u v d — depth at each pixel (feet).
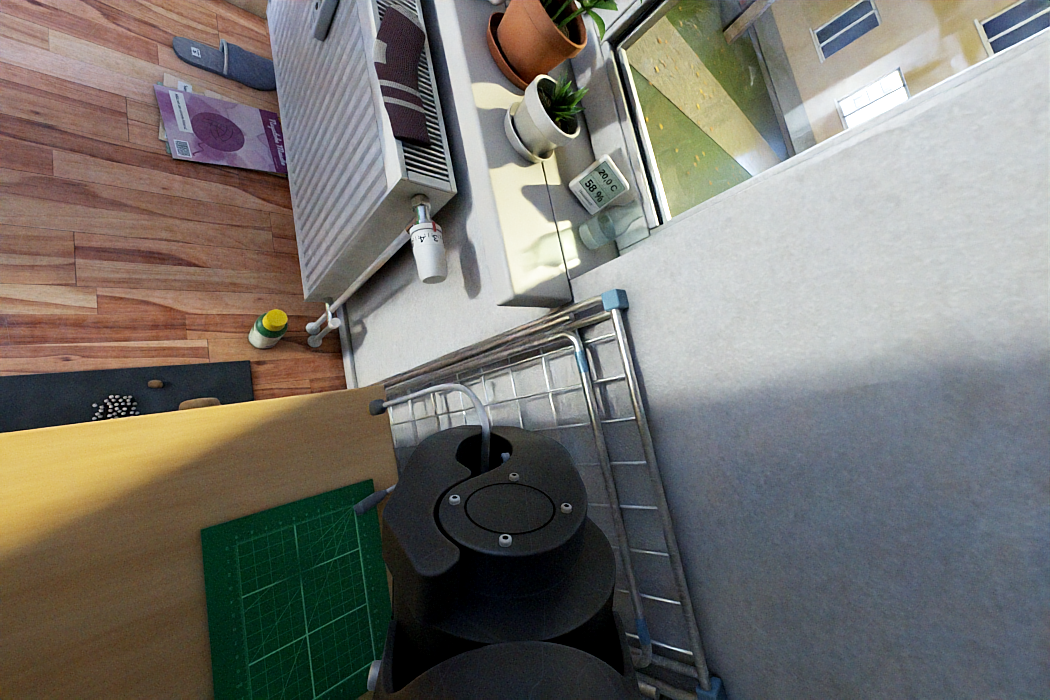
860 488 1.027
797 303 1.105
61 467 0.829
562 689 0.229
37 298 2.543
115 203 2.919
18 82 2.721
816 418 1.088
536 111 1.498
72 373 2.559
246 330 3.299
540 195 1.706
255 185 3.623
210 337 3.119
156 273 2.985
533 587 0.309
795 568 1.145
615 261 1.533
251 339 3.210
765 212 1.149
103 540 0.844
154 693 0.842
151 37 3.336
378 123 2.024
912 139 0.921
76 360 2.596
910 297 0.938
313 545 1.097
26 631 0.751
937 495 0.924
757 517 1.212
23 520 0.780
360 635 1.123
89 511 0.840
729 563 1.282
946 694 0.932
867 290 0.994
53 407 2.470
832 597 1.084
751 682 1.253
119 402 2.674
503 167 1.574
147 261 2.965
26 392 2.411
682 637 1.417
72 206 2.758
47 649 0.763
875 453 1.001
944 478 0.914
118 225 2.901
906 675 0.982
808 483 1.110
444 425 2.552
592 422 1.495
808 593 1.125
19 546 0.769
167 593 0.890
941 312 0.902
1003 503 0.851
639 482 1.511
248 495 1.032
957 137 0.869
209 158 3.384
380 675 0.276
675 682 1.448
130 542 0.870
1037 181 0.794
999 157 0.828
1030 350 0.813
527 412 1.958
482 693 0.224
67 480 0.830
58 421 2.470
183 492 0.948
